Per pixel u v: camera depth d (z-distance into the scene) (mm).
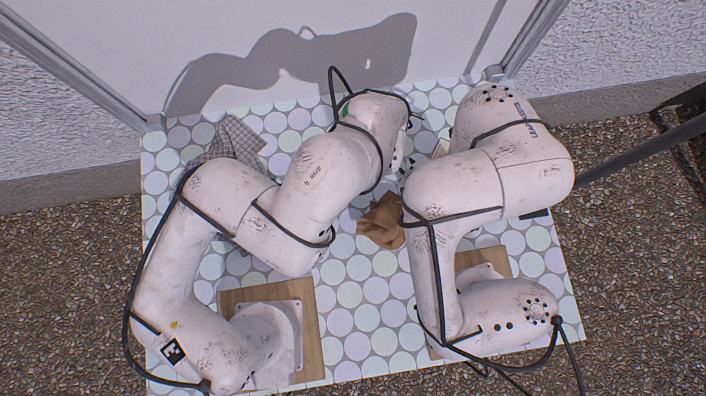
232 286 740
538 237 762
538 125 375
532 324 444
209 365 432
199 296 736
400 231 736
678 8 980
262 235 378
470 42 729
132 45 590
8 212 1622
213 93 758
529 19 688
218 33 594
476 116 403
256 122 821
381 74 790
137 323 443
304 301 721
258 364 493
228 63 672
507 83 843
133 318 445
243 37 612
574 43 1062
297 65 711
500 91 405
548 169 350
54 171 1311
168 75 678
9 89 853
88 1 497
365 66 752
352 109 460
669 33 1098
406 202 373
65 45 567
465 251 744
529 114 382
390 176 792
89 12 515
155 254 419
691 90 1564
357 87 827
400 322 724
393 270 747
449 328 418
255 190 390
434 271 365
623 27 1025
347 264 750
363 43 678
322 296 736
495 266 737
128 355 399
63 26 531
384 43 688
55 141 1114
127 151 1259
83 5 502
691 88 1541
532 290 460
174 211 403
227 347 446
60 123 1023
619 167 501
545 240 761
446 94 836
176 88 721
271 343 568
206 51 631
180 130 817
